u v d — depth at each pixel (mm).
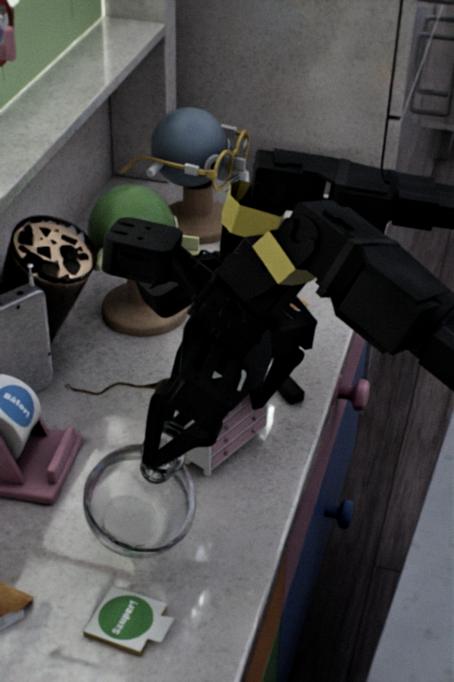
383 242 666
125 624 835
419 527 1176
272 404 1062
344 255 642
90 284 1226
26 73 1119
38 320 1020
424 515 1191
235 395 686
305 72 1391
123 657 818
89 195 1367
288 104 1425
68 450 973
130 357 1118
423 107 1745
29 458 975
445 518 1188
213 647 827
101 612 844
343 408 1352
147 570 887
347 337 1154
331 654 1449
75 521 930
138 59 1217
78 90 1124
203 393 670
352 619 1497
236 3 1362
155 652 822
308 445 1015
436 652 1043
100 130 1362
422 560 1138
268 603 886
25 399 947
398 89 1371
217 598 865
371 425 1828
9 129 1047
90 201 1374
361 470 1739
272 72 1404
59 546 906
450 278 2202
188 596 866
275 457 1000
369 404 1873
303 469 988
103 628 831
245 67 1411
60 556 897
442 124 2446
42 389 1073
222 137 1257
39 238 1053
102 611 844
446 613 1082
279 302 700
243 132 1268
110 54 1205
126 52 1211
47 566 888
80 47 1220
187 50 1420
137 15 1292
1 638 829
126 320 1147
